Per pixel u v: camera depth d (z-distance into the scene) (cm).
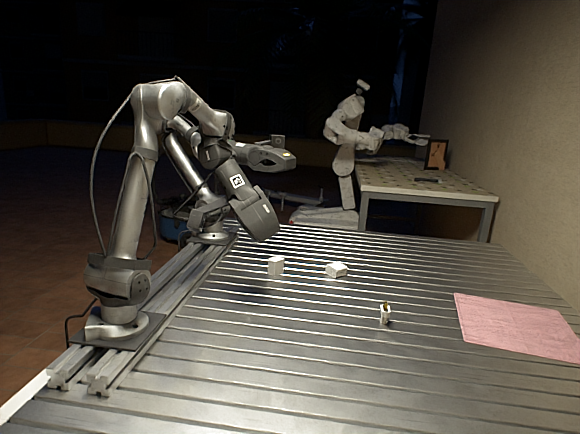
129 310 76.9
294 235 157.7
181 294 96.2
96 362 75.5
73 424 61.4
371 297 109.6
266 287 111.6
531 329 98.1
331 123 255.4
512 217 205.0
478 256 147.6
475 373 80.0
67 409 64.2
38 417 62.3
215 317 94.3
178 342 84.1
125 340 75.4
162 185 566.1
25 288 250.0
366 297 109.4
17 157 715.1
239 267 123.7
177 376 74.2
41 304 232.7
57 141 900.5
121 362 70.2
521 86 208.6
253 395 70.0
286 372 76.8
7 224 364.0
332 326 93.8
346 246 149.0
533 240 182.1
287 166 113.2
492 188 233.8
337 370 78.2
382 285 117.7
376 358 82.8
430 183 242.8
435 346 88.4
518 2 221.9
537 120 188.7
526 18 210.2
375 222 449.4
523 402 72.7
